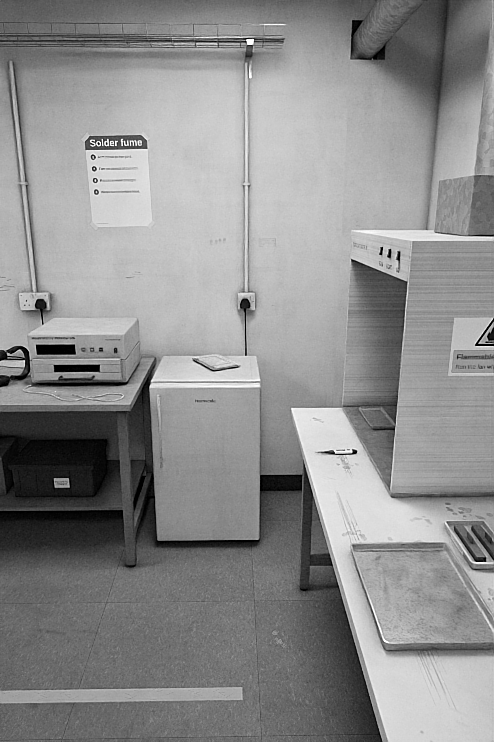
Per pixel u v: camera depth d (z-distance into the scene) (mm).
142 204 2706
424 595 1107
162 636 2077
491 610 1070
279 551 2596
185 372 2568
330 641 2054
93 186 2678
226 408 2419
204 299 2844
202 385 2395
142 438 3055
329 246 2780
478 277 1328
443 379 1399
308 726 1716
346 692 1837
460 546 1245
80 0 2457
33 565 2491
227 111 2596
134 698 1813
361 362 2099
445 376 1397
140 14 2477
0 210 2702
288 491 3151
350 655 1990
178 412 2421
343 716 1750
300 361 2947
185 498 2540
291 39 2516
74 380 2433
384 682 906
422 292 1335
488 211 1498
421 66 2558
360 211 2735
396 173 2688
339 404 3020
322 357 2943
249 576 2418
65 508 2562
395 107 2605
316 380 2979
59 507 2560
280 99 2586
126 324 2569
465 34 2297
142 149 2635
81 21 2480
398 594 1110
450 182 1627
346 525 1358
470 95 2251
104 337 2381
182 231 2746
